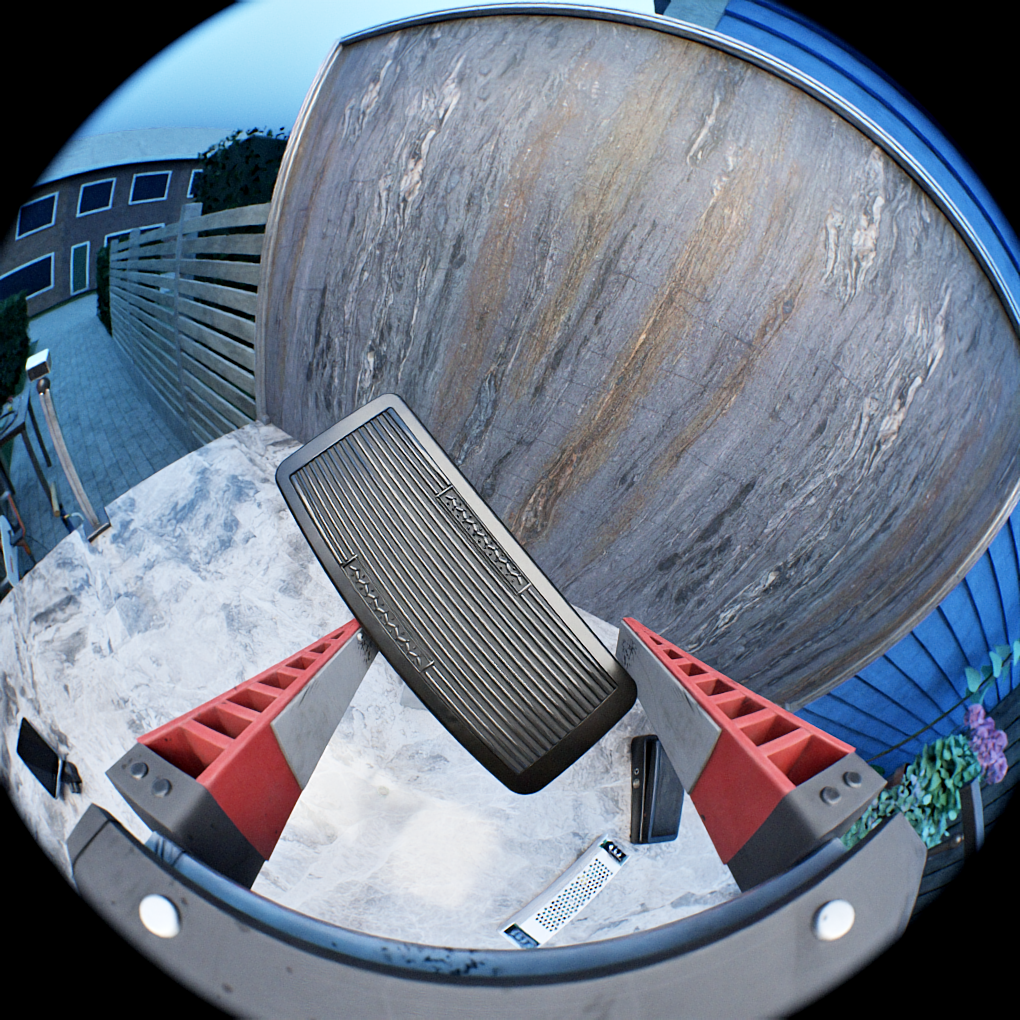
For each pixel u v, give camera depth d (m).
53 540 0.576
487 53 0.139
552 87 0.168
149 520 0.352
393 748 0.313
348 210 0.335
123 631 0.224
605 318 0.330
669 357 0.325
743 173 0.168
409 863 0.211
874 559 0.307
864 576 0.326
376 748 0.305
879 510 0.277
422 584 0.105
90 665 0.158
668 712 0.075
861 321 0.193
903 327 0.159
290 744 0.053
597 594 0.546
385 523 0.110
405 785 0.283
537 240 0.303
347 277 0.401
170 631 0.272
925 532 0.239
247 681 0.059
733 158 0.162
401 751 0.314
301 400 0.574
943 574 0.233
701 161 0.181
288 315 0.476
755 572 0.411
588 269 0.305
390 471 0.117
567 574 0.547
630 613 0.542
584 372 0.373
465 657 0.098
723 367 0.305
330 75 0.160
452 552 0.108
